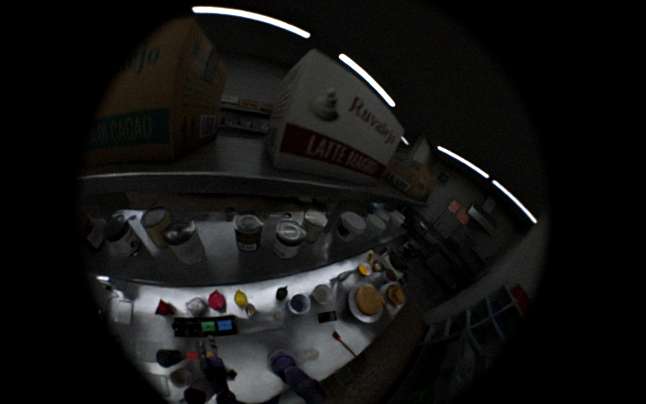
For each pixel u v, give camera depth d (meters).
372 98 0.145
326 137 0.169
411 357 0.717
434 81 0.580
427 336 0.897
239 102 1.746
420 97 1.030
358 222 0.595
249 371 0.226
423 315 1.332
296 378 0.144
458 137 1.139
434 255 2.523
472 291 0.717
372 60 0.828
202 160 0.119
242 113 1.892
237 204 2.325
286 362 0.244
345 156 0.208
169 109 0.054
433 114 1.179
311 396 0.078
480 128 0.550
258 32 0.562
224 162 0.135
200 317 0.309
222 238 0.381
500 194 0.929
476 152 0.975
